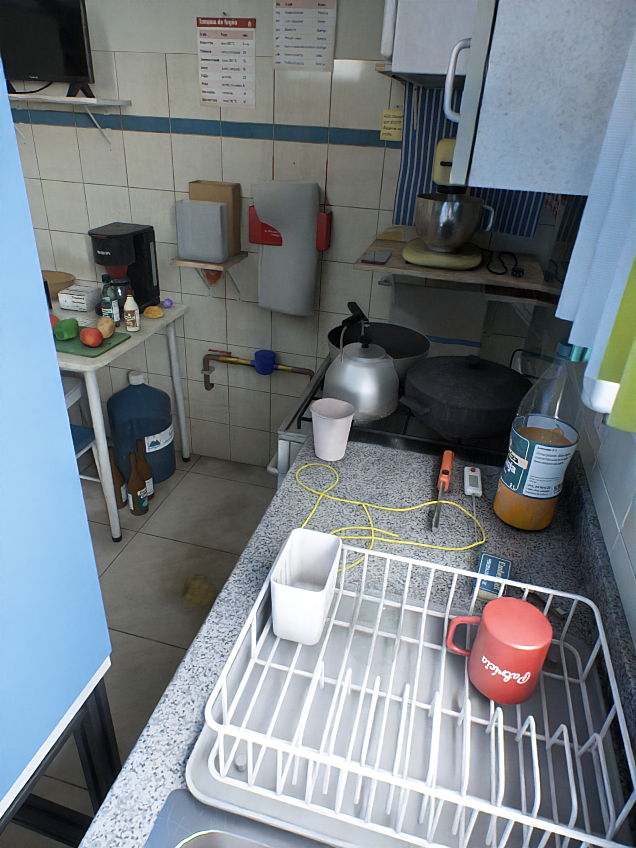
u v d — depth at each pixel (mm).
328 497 1043
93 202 2291
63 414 662
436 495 1064
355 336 1636
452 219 1620
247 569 872
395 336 1632
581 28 453
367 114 1887
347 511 1009
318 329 2291
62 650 746
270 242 2103
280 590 682
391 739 642
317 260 2094
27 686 689
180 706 669
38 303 592
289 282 2111
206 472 2629
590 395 642
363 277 2143
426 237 1689
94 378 1883
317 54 1841
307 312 2155
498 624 647
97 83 2070
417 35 839
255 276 2255
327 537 765
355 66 1832
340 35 1807
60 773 1434
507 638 630
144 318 2197
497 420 1147
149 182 2191
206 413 2630
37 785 1407
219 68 1937
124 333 2023
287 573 766
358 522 983
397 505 1031
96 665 836
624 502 807
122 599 1941
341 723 656
